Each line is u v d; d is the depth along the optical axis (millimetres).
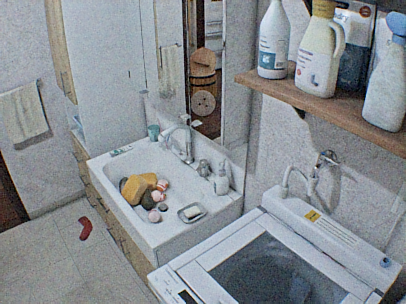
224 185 1338
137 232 1222
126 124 1900
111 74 1684
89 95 1651
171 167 1602
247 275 1073
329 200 982
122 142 1938
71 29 1415
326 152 918
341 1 644
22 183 2097
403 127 545
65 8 1341
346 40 654
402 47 456
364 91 677
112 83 1714
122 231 1624
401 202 728
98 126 1774
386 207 797
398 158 722
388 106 507
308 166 1012
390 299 850
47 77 1916
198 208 1270
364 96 676
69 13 1367
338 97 666
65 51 1449
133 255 1642
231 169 1371
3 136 1857
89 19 1453
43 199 2278
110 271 1893
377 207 825
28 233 2133
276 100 1028
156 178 1645
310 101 644
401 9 567
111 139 1874
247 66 1029
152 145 1745
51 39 1654
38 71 1853
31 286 1714
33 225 2213
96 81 1642
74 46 1468
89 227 2219
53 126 2099
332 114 591
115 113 1814
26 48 1726
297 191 1096
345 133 846
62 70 1618
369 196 840
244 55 996
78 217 2320
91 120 1727
